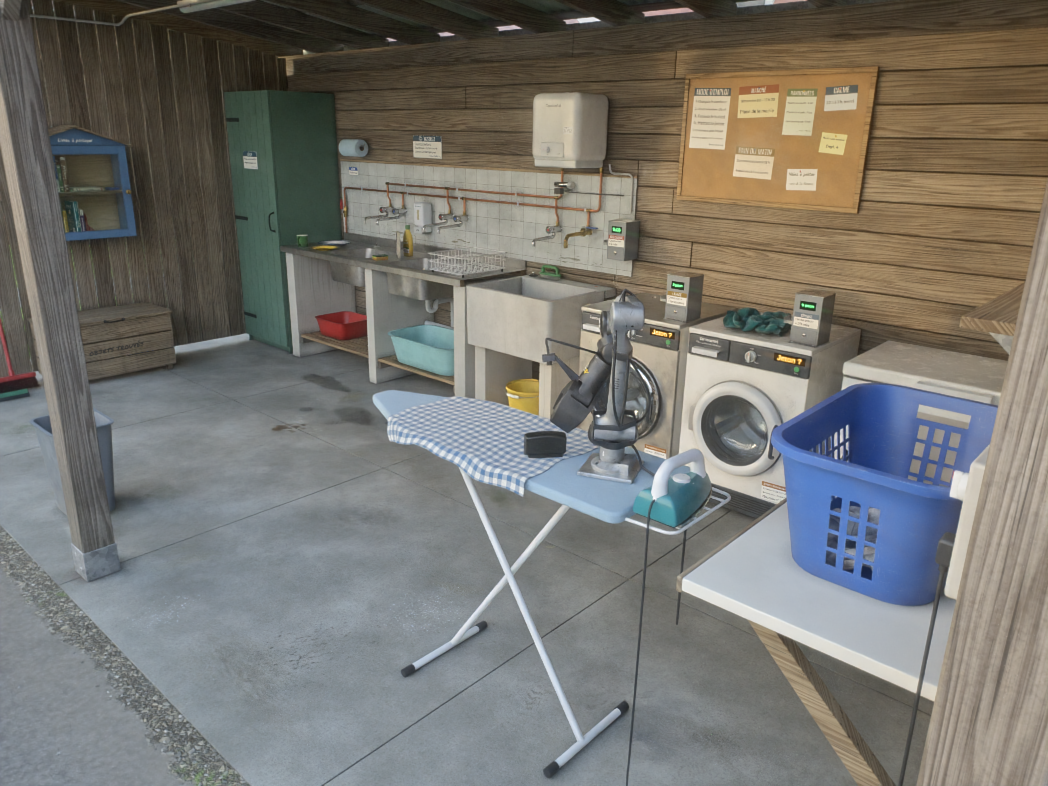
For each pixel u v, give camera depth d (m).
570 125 4.292
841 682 2.608
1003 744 0.855
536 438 2.098
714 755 2.289
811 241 3.854
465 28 5.046
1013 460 0.788
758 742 2.341
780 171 3.868
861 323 3.776
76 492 2.991
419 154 5.602
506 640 2.791
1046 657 0.807
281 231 6.031
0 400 5.095
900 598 1.445
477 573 3.214
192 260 6.230
